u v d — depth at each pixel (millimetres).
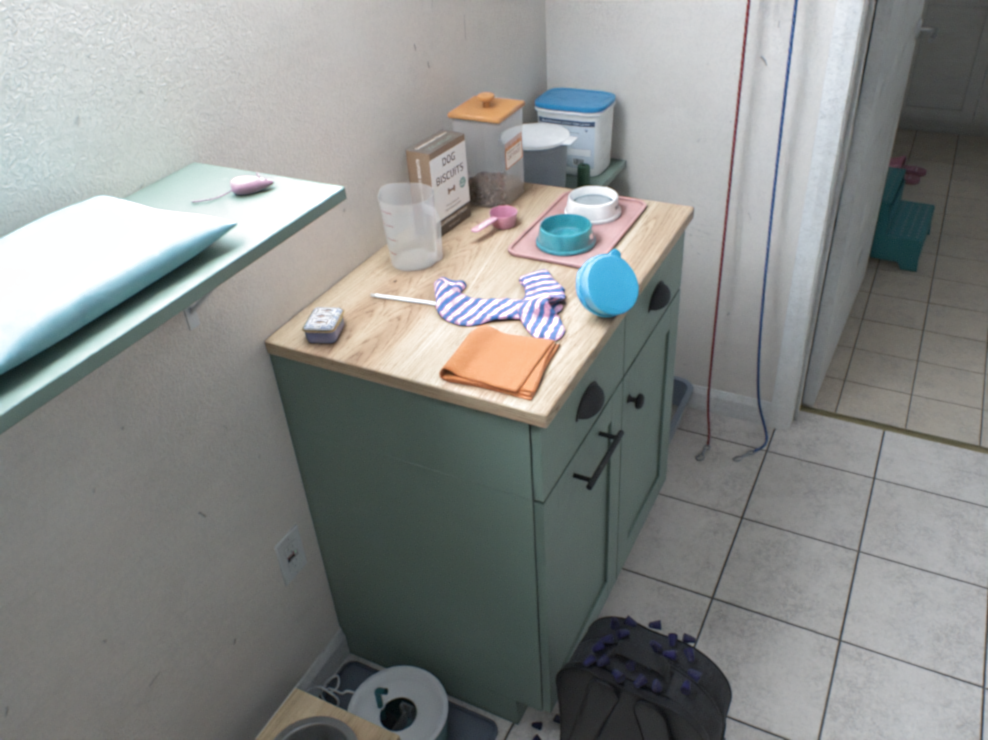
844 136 2118
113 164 1154
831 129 2064
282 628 1769
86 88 1093
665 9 2101
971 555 2162
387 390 1440
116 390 1243
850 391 2739
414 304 1583
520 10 2116
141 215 1018
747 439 2577
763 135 2158
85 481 1229
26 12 1001
